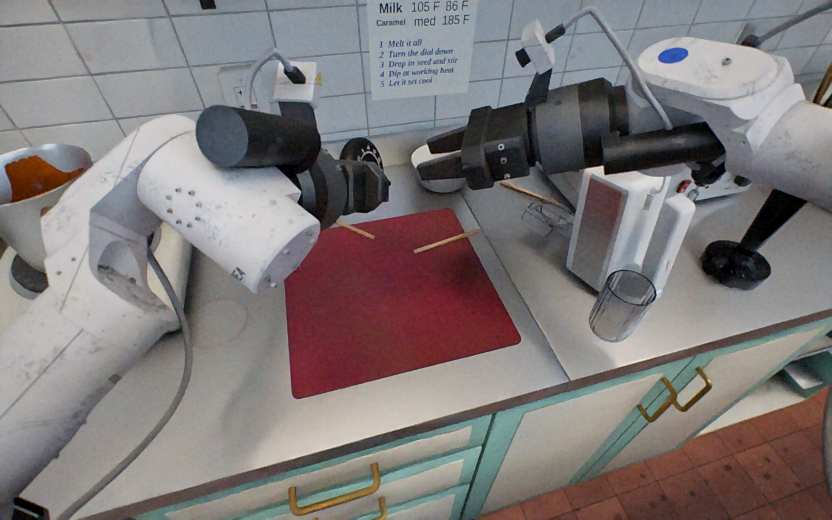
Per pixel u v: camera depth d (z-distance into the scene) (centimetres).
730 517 124.4
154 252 64.1
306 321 63.2
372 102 85.9
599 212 60.3
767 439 141.1
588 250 65.0
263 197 25.7
